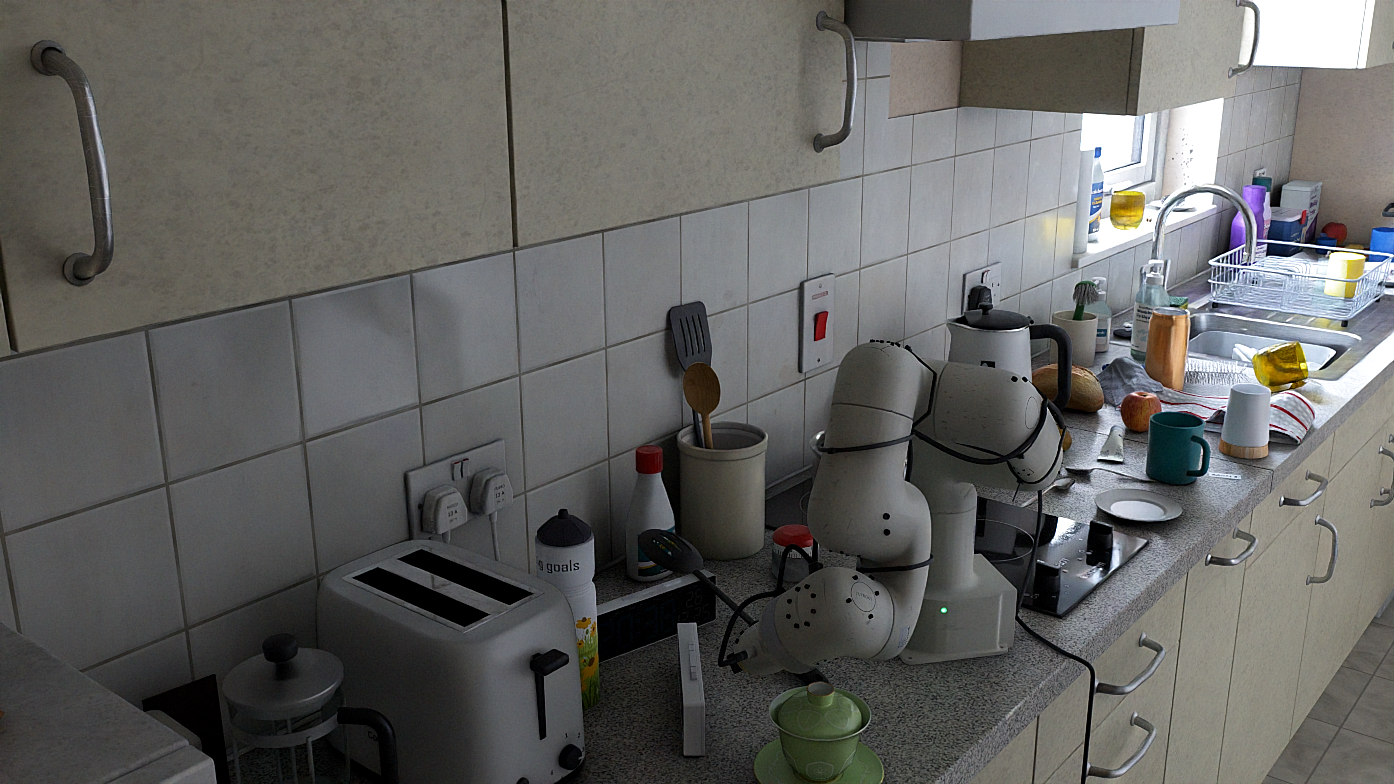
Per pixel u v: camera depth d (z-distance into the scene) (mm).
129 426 1200
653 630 1563
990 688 1466
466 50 1026
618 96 1170
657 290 1752
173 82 845
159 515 1240
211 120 870
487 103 1053
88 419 1169
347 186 963
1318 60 3275
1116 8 1625
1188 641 1993
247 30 878
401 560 1353
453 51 1017
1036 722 1550
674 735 1377
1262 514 2201
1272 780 2851
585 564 1383
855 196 2093
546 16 1085
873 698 1447
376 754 1277
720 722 1401
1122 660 1760
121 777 855
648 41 1187
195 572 1282
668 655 1540
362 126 964
